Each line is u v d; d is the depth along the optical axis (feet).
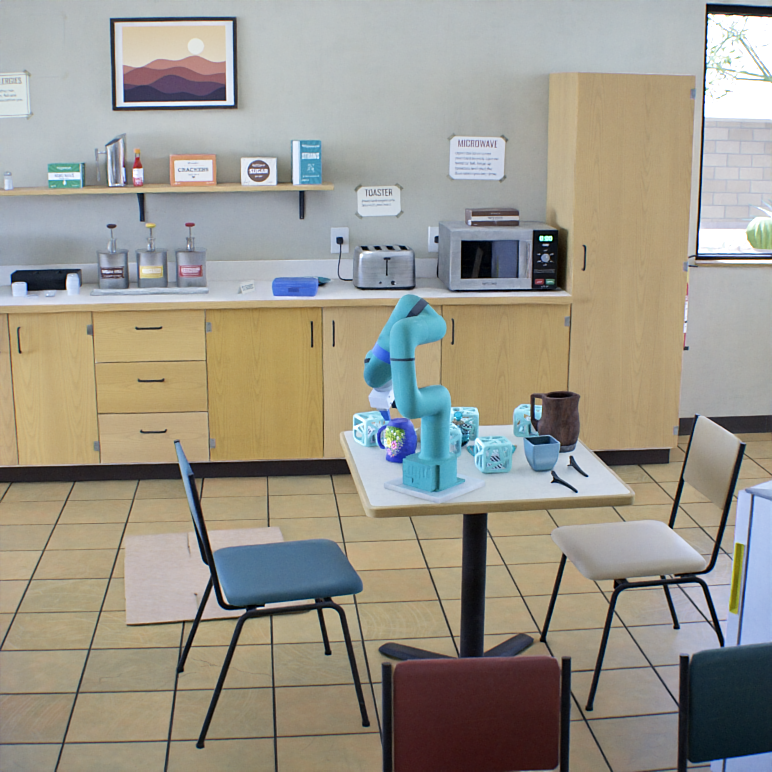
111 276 18.774
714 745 7.305
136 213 19.462
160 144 19.239
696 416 12.729
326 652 12.997
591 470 11.569
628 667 12.706
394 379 10.580
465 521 11.971
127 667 12.646
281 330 18.267
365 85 19.368
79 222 19.394
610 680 12.415
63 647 13.071
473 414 12.476
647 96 18.003
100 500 17.884
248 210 19.652
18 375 17.989
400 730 7.177
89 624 13.669
